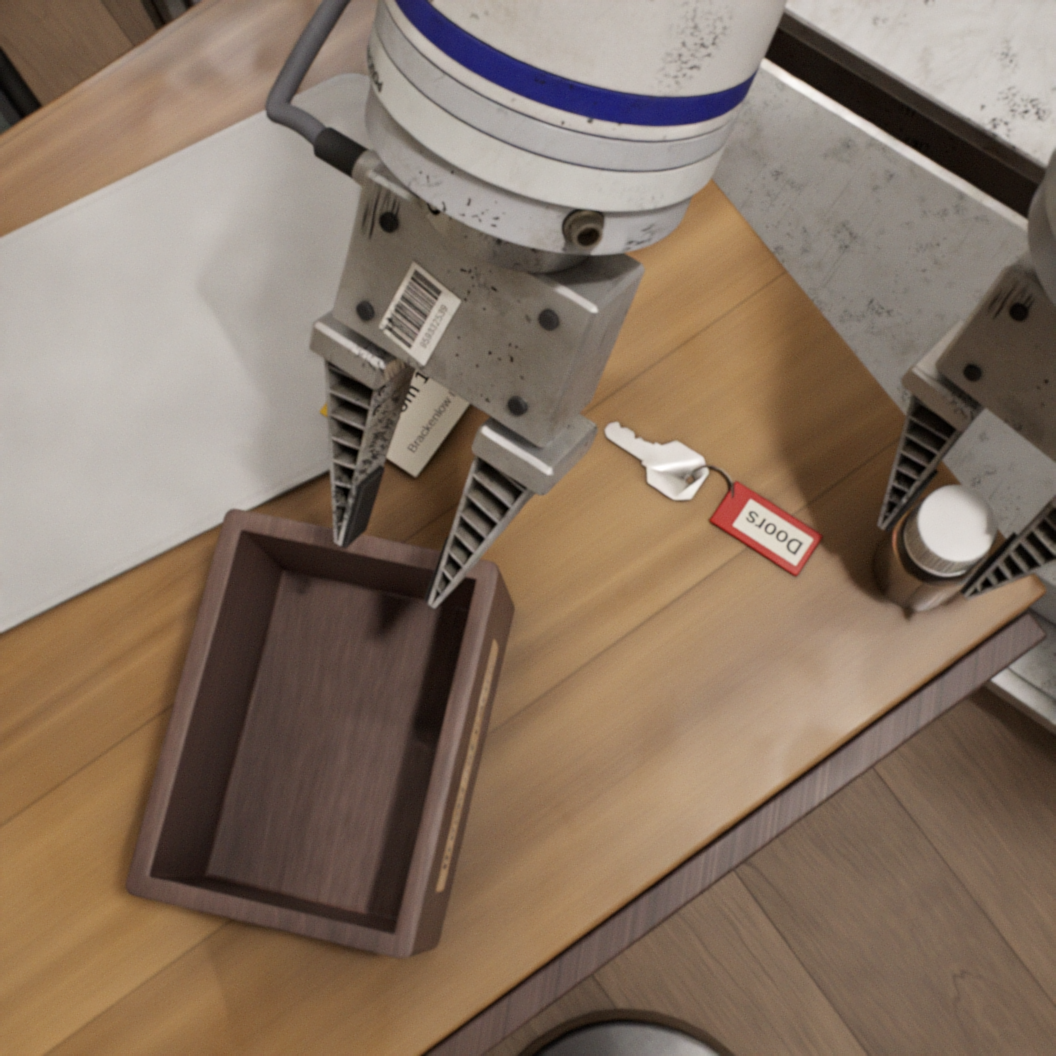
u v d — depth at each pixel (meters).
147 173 0.724
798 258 1.469
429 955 0.642
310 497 0.688
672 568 0.671
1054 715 1.472
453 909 0.645
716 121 0.389
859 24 0.696
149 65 0.740
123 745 0.669
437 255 0.448
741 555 0.670
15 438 0.699
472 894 0.646
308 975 0.643
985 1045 1.542
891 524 0.600
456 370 0.467
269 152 0.722
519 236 0.398
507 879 0.647
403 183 0.446
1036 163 0.678
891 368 1.440
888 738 0.683
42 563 0.686
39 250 0.719
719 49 0.367
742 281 0.697
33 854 0.661
